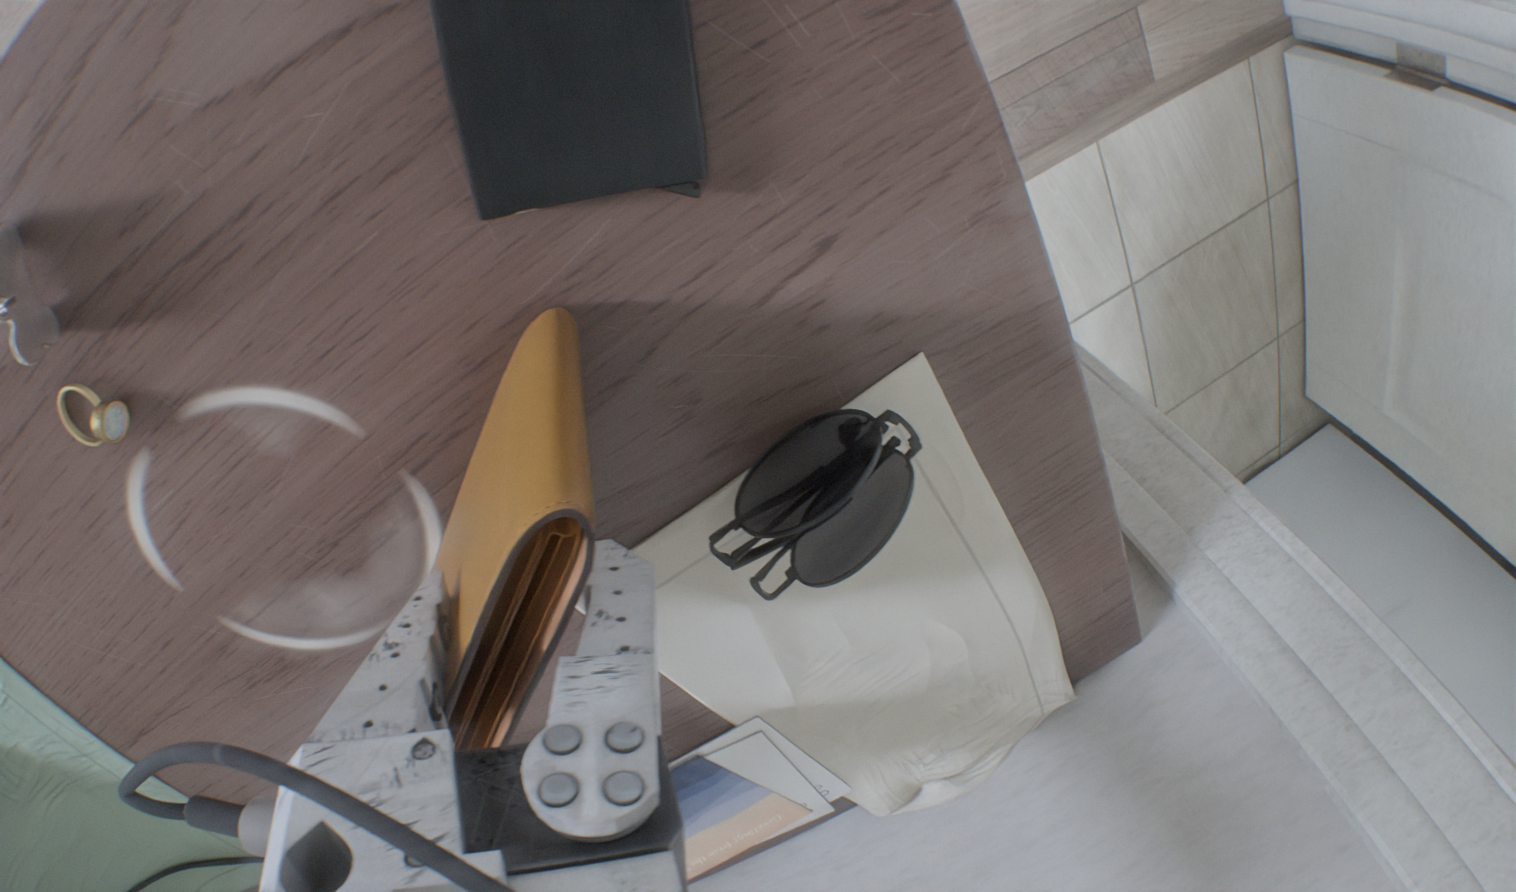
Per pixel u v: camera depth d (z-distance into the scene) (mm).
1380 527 1296
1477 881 214
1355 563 1286
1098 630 364
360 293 181
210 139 147
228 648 237
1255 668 336
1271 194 1118
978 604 320
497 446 172
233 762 88
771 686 317
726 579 272
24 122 125
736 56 171
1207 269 1182
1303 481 1465
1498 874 210
